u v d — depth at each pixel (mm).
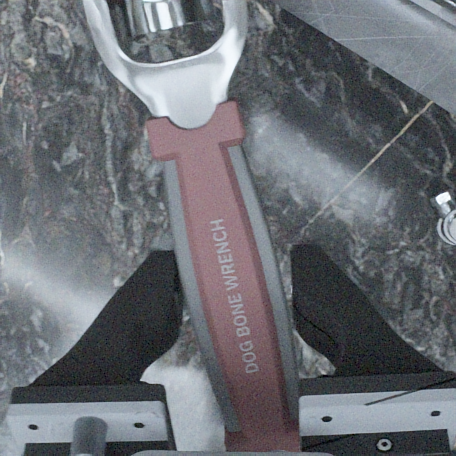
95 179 465
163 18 289
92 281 465
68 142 466
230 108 301
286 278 461
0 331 466
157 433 269
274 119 463
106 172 465
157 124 302
